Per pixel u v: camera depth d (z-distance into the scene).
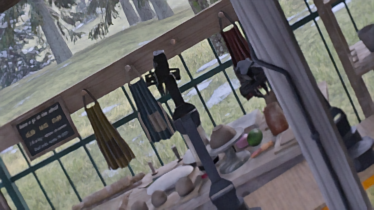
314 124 1.174
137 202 3.415
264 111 3.411
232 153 3.385
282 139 3.272
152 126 3.924
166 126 3.910
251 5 1.162
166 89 3.278
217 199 2.867
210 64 10.232
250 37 1.171
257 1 1.159
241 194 3.286
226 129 3.360
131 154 3.967
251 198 3.071
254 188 3.269
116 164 4.005
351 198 1.183
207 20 3.807
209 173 2.884
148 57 3.902
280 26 1.159
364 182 2.647
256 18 1.164
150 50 3.893
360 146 2.753
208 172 2.885
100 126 3.974
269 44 1.167
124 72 3.942
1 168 4.352
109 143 3.978
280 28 1.159
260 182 3.259
